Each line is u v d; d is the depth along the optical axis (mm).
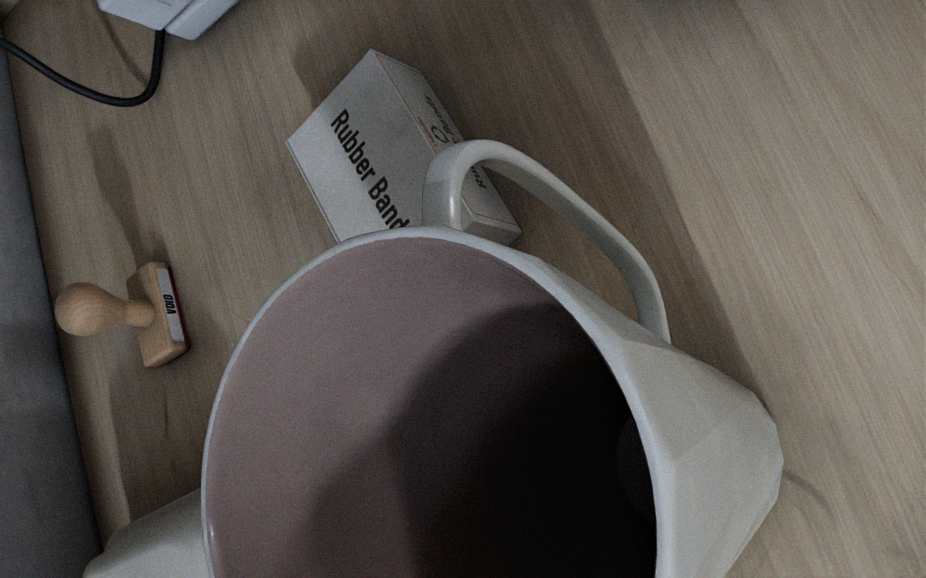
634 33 397
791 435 350
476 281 243
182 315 559
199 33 551
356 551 279
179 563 432
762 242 361
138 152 594
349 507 282
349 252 225
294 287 235
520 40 430
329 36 501
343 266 231
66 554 580
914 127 330
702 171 376
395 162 417
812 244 350
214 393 538
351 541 279
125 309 531
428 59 461
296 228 507
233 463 254
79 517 599
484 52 442
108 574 464
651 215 388
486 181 429
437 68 457
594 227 307
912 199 330
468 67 446
